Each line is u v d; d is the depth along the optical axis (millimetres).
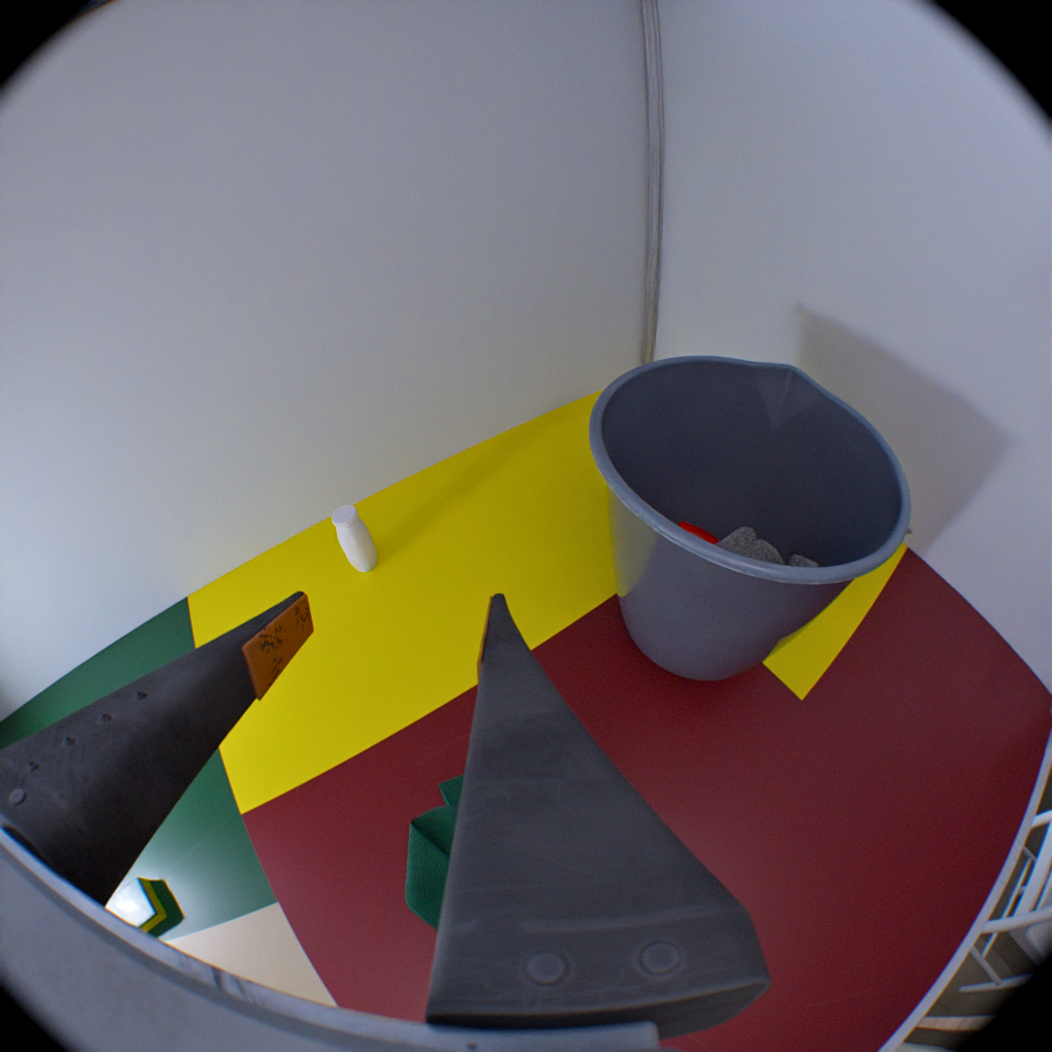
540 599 605
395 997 286
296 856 391
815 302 561
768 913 311
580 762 71
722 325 745
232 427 554
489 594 617
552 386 857
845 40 217
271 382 553
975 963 348
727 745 449
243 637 116
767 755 432
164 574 600
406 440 746
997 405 362
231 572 677
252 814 422
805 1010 215
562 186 595
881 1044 133
